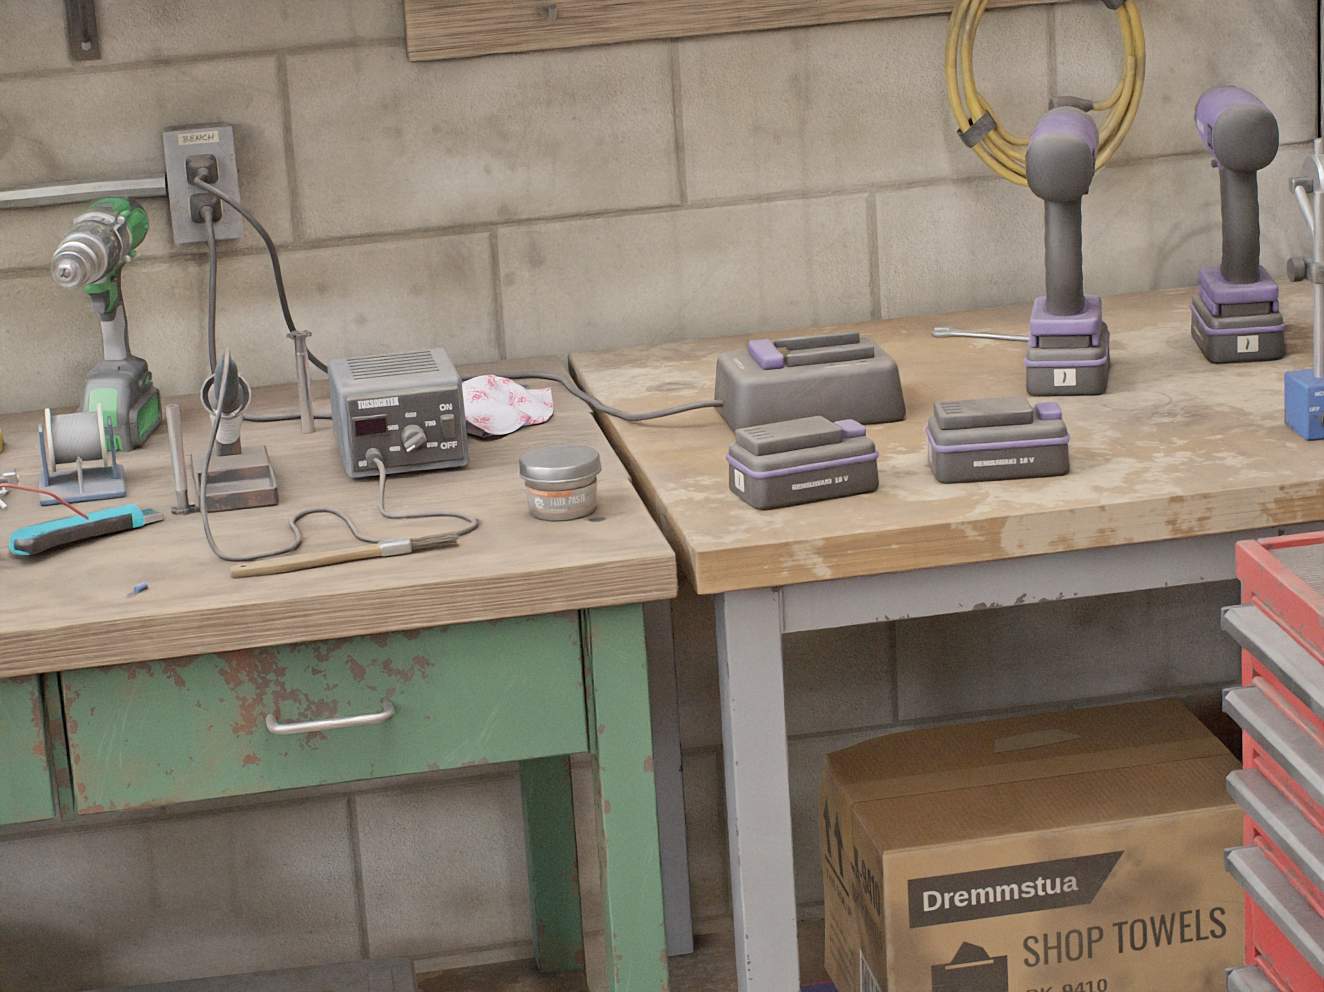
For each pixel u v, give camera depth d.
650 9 3.394
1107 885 3.243
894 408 3.147
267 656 2.809
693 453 3.096
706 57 3.441
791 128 3.479
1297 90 3.568
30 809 2.809
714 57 3.442
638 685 2.888
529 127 3.426
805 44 3.456
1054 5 3.496
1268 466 2.946
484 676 2.851
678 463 3.068
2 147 3.334
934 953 3.229
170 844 3.576
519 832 3.646
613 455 3.106
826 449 2.921
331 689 2.828
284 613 2.770
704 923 3.719
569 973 3.572
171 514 3.013
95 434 3.082
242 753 2.829
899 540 2.852
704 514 2.914
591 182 3.455
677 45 3.434
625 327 3.506
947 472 2.949
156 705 2.803
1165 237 3.588
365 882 3.632
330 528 2.943
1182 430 3.069
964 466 2.948
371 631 2.789
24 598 2.807
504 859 3.652
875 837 3.221
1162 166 3.566
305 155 3.392
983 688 3.699
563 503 2.913
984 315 3.519
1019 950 3.245
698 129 3.461
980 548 2.867
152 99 3.348
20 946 3.578
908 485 2.959
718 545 2.828
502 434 3.197
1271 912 2.431
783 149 3.484
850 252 3.529
